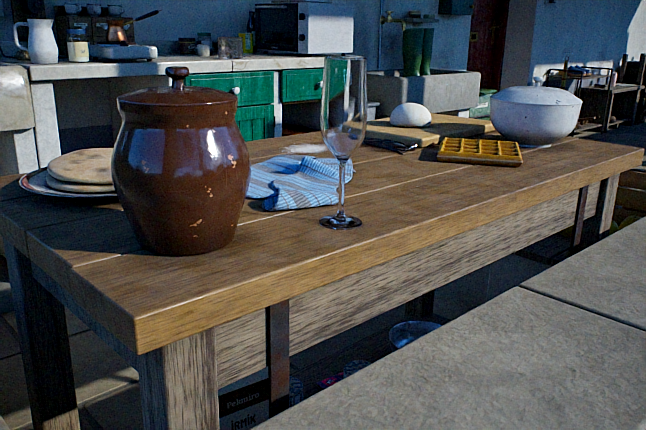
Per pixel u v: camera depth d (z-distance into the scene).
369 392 0.696
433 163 1.144
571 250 1.293
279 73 2.742
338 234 0.747
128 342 0.547
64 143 2.730
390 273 0.854
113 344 0.749
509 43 5.566
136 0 2.801
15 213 0.802
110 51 2.184
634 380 0.731
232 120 0.662
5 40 2.464
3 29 2.449
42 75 2.011
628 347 0.807
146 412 0.658
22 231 0.745
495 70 5.666
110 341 0.754
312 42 2.808
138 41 2.827
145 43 2.853
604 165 1.196
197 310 0.573
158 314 0.543
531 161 1.180
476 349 0.794
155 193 0.618
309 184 0.956
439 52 4.489
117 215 0.802
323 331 0.782
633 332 0.847
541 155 1.237
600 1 6.141
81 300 0.621
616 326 0.863
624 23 6.688
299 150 1.231
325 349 1.964
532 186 1.000
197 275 0.618
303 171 1.008
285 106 3.438
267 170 1.045
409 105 1.405
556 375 0.738
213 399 0.656
